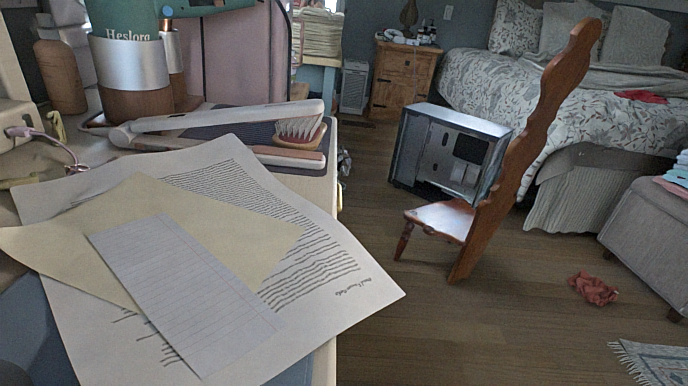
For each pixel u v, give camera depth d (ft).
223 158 1.464
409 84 10.110
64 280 0.842
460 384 3.469
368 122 10.474
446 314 4.243
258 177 1.417
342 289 0.952
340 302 0.908
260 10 2.092
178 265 0.926
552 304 4.628
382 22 10.476
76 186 1.190
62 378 0.651
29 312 0.761
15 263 0.888
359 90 10.649
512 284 4.875
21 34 1.754
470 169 5.857
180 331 0.754
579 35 2.912
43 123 1.632
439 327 4.056
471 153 6.509
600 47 9.614
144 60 1.544
